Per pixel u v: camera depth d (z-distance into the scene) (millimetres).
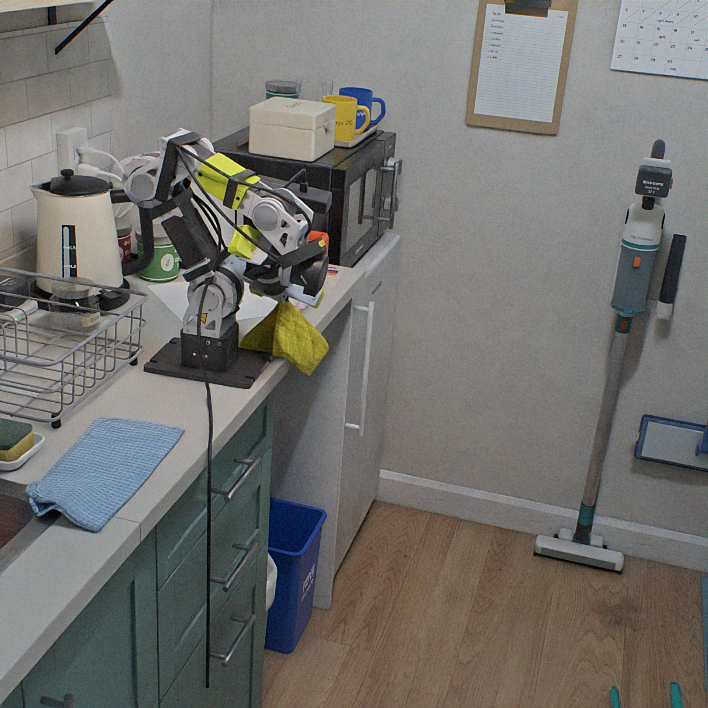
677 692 2208
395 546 2738
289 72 2534
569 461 2731
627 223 2299
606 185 2416
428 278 2642
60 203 1722
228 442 1534
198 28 2477
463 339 2681
